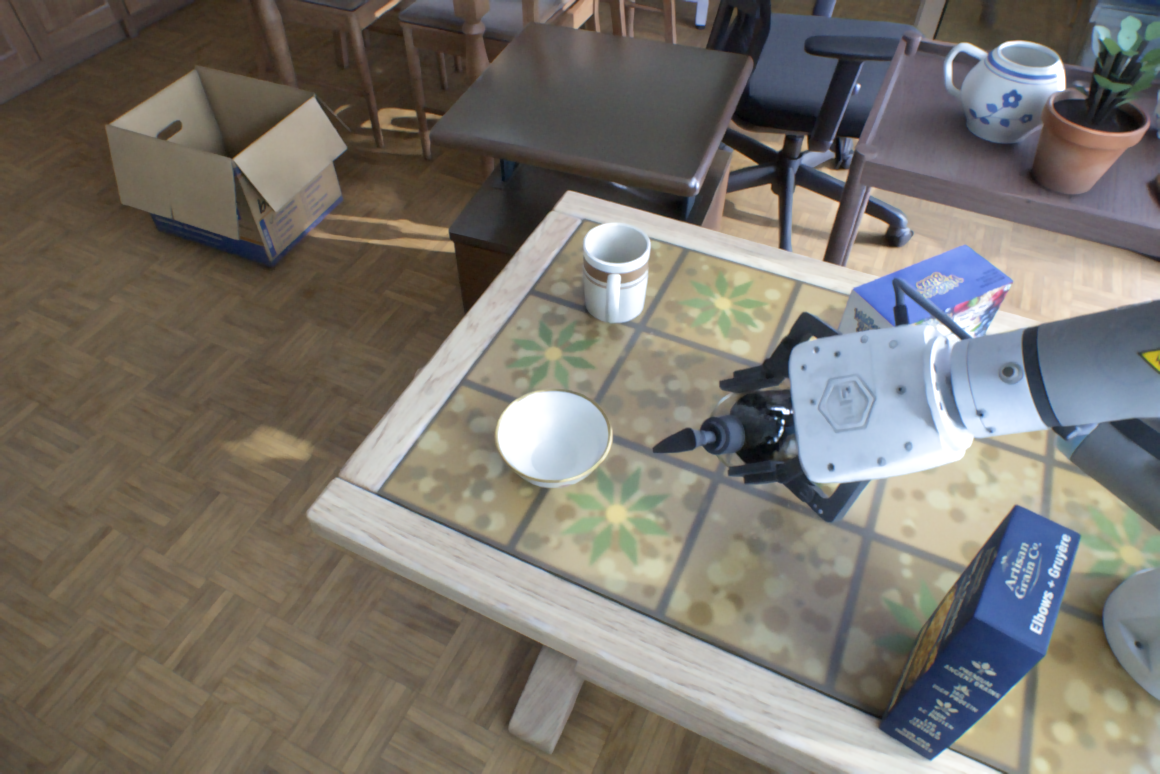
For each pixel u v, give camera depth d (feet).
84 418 5.628
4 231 7.147
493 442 2.749
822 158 7.122
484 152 4.226
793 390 1.807
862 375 1.692
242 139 7.376
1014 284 6.458
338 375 5.881
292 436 5.494
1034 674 2.170
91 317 6.350
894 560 2.415
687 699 2.159
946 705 1.814
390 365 5.943
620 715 4.181
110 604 4.649
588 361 3.005
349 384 5.818
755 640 2.251
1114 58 3.074
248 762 4.042
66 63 9.259
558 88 4.559
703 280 3.310
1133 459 1.978
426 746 4.087
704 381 2.927
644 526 2.513
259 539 4.939
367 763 4.033
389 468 2.679
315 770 4.012
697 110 4.369
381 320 6.277
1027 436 2.730
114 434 5.525
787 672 2.186
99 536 4.965
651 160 4.037
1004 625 1.559
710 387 2.907
